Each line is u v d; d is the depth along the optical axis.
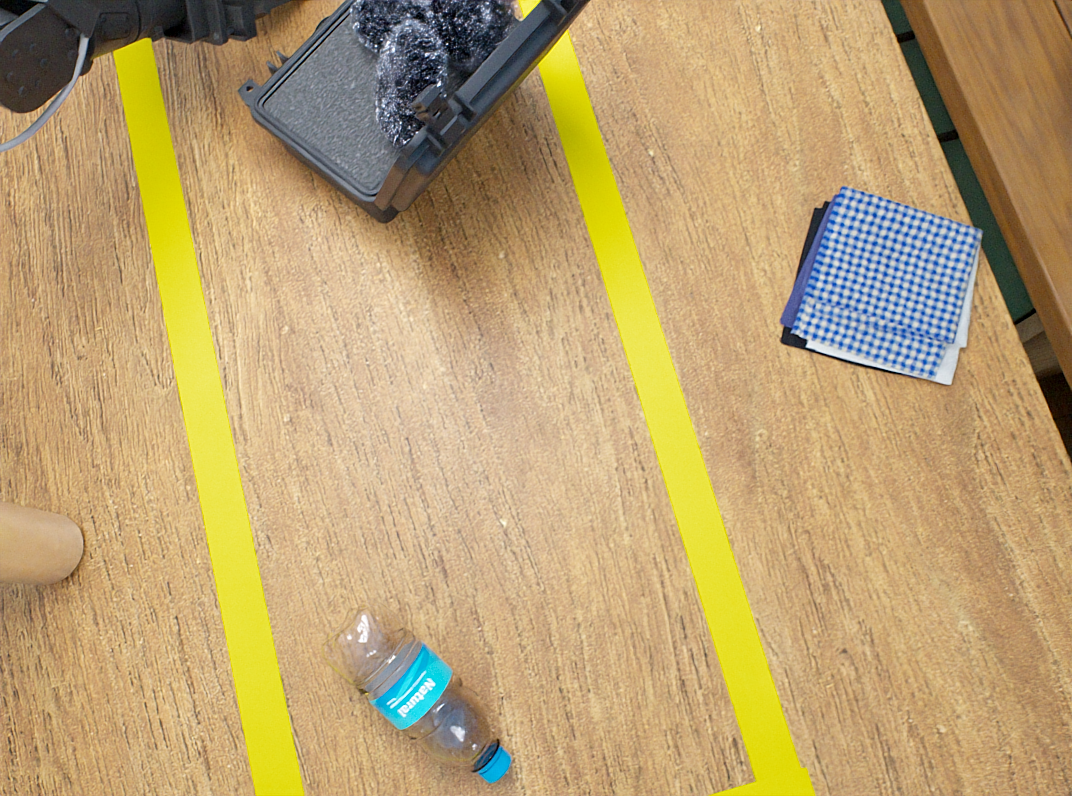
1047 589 0.719
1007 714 0.698
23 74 0.584
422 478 0.745
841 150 0.807
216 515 0.740
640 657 0.711
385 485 0.744
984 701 0.701
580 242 0.790
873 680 0.705
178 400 0.763
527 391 0.761
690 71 0.826
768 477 0.742
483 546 0.732
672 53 0.831
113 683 0.712
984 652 0.709
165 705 0.708
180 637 0.719
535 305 0.778
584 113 0.818
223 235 0.796
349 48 0.756
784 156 0.806
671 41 0.834
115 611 0.724
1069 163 0.845
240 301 0.782
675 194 0.799
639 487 0.741
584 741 0.698
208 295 0.784
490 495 0.741
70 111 0.825
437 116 0.585
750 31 0.835
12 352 0.774
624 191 0.801
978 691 0.703
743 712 0.701
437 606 0.722
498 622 0.719
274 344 0.773
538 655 0.713
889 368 0.755
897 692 0.703
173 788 0.694
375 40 0.757
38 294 0.786
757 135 0.811
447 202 0.800
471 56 0.724
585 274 0.784
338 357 0.770
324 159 0.730
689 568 0.726
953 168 1.005
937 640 0.711
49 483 0.748
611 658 0.711
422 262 0.788
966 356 0.763
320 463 0.749
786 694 0.704
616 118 0.817
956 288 0.756
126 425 0.758
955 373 0.760
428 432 0.754
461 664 0.712
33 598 0.727
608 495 0.740
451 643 0.715
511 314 0.776
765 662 0.709
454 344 0.771
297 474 0.747
